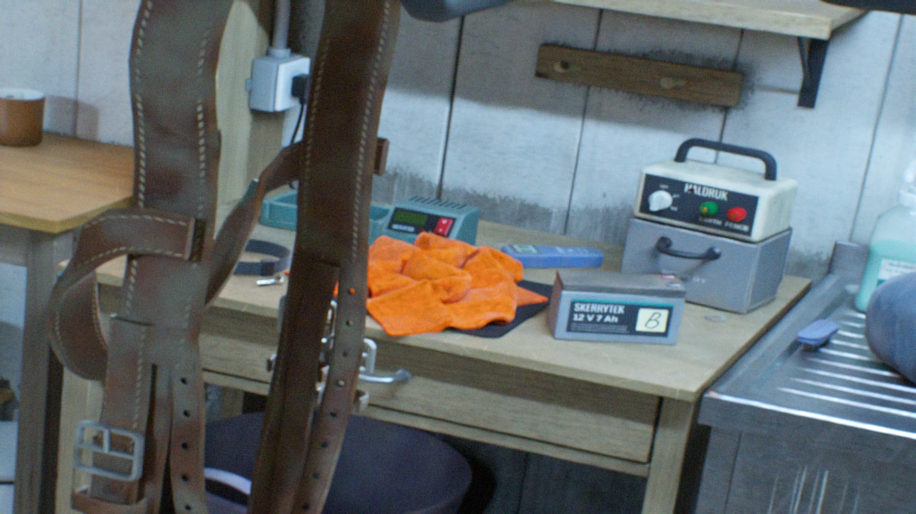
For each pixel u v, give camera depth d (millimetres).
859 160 2851
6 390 3506
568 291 2535
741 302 2719
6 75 3307
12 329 3475
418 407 2595
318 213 714
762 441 2365
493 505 3251
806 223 2909
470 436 2587
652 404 2476
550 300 2705
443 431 2599
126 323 615
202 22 574
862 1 561
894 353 2471
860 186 2865
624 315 2552
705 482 2427
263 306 2592
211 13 574
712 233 2814
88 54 3239
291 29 3085
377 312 2576
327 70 695
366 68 690
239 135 3023
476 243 2957
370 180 702
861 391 2432
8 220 2848
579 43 2939
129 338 616
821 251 2915
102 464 634
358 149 697
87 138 3292
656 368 2486
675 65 2877
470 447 3231
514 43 2975
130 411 624
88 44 3232
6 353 3496
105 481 636
